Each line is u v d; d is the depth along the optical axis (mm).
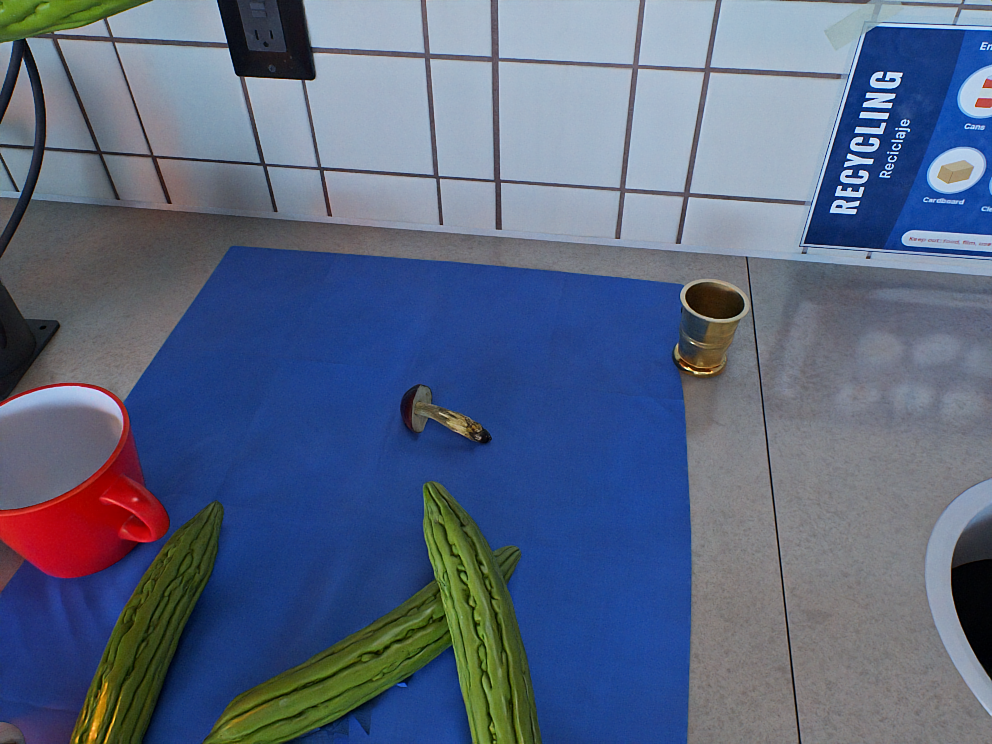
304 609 469
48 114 747
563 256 728
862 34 581
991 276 696
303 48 655
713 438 567
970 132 617
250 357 635
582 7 603
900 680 438
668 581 484
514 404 593
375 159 723
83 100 730
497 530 512
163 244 753
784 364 620
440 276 706
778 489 533
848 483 536
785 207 689
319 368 625
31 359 634
